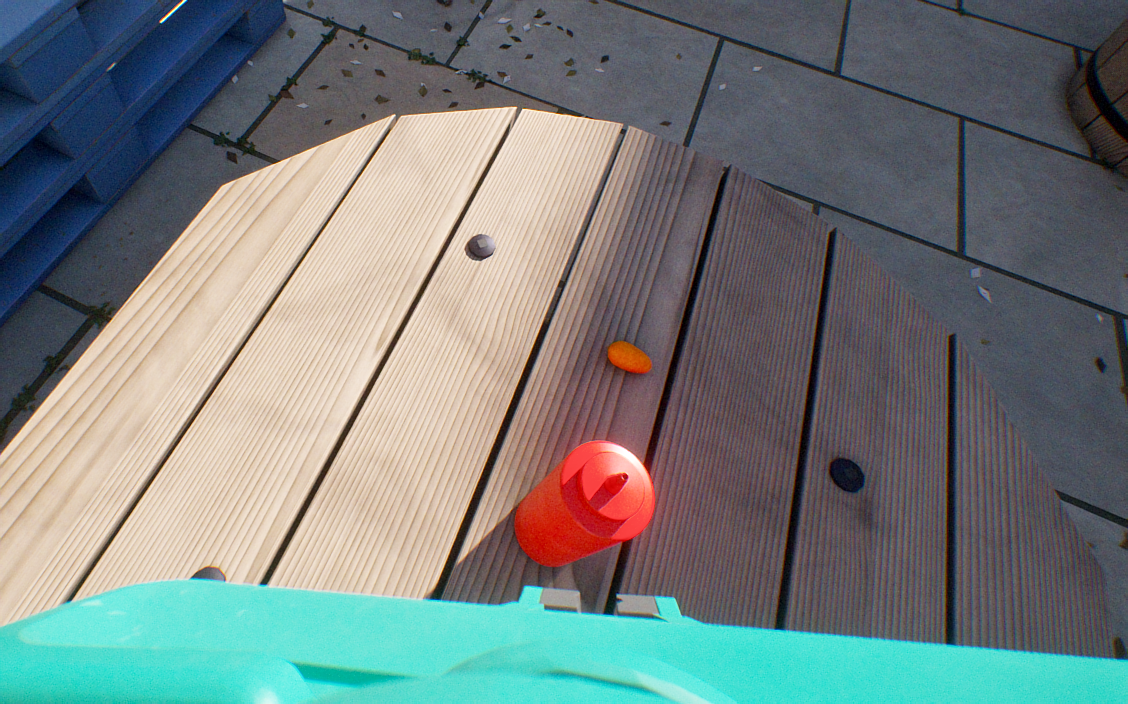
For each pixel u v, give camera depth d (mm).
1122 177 1496
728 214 675
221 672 74
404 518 497
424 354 571
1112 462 1124
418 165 686
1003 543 512
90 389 537
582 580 481
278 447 520
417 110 1481
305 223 638
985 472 542
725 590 483
